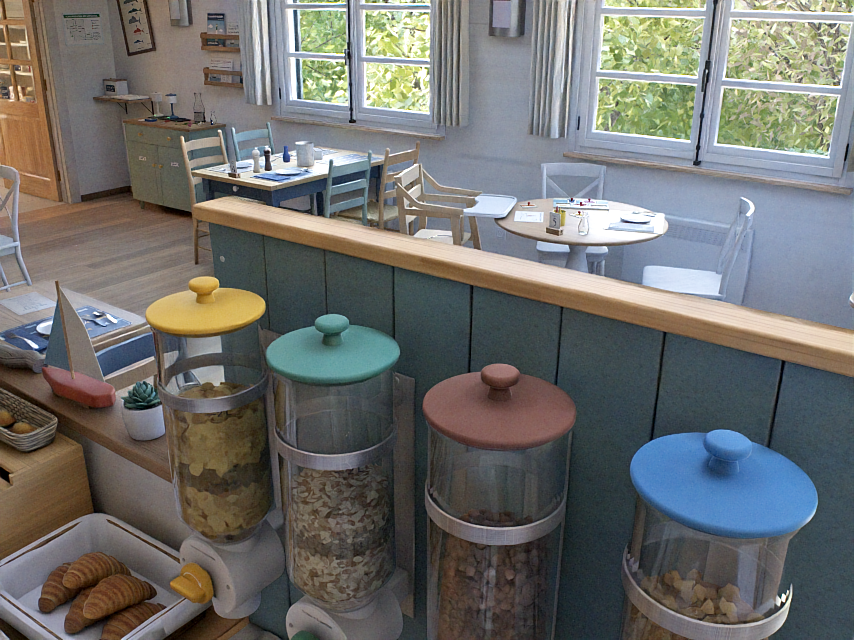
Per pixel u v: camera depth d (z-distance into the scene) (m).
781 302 4.554
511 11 4.911
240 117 6.744
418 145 5.348
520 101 5.157
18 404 1.594
